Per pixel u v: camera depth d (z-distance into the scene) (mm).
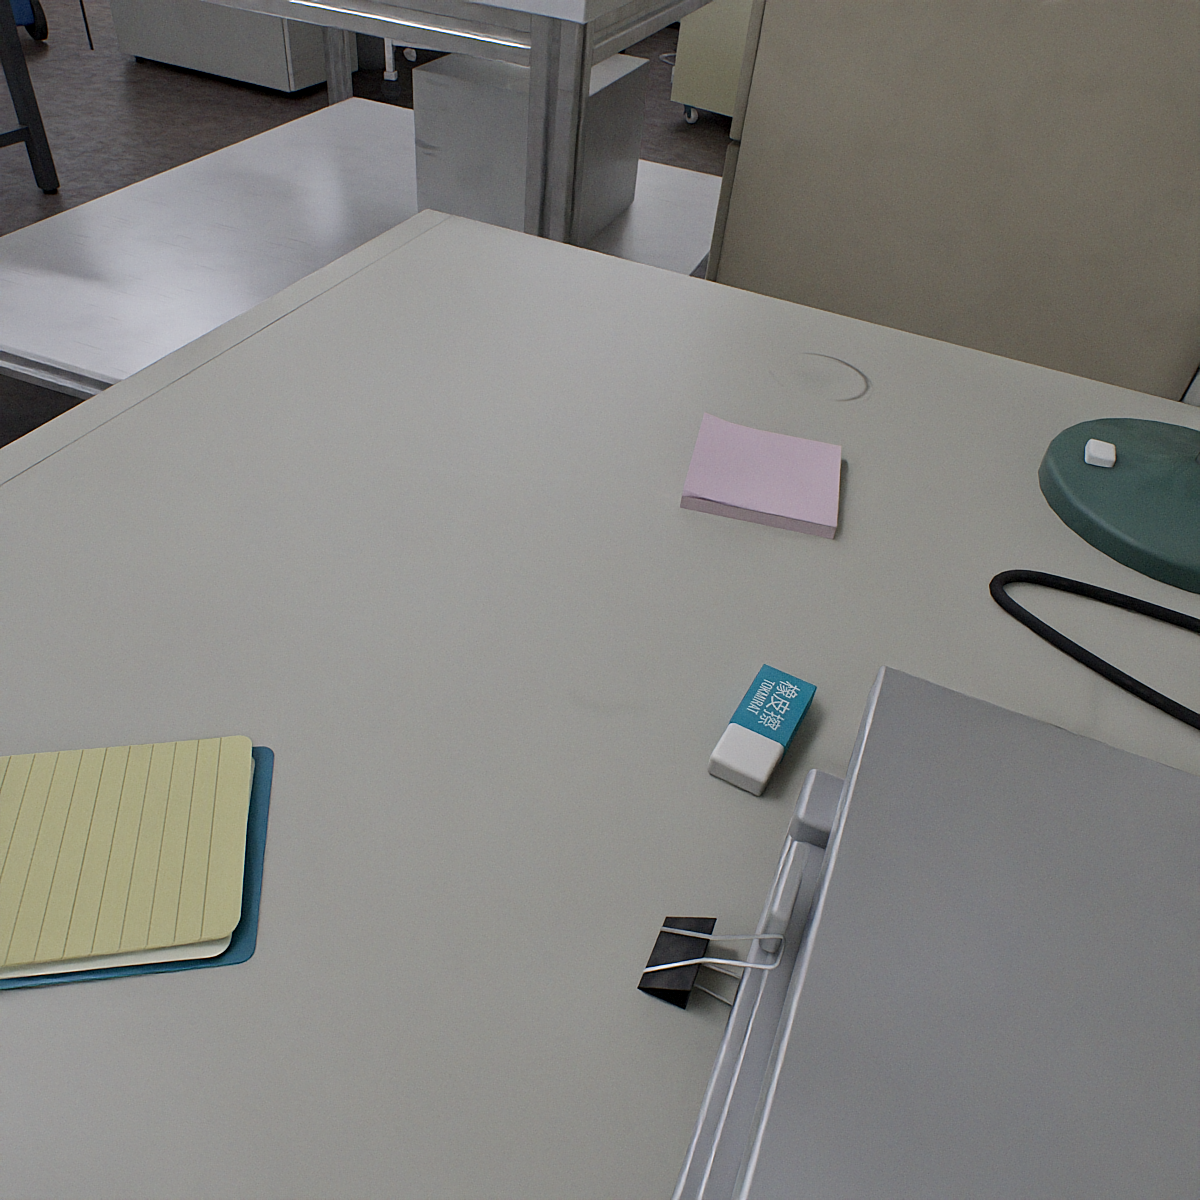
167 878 289
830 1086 228
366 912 292
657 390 555
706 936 281
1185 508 476
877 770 302
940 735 317
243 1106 248
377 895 297
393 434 493
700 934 283
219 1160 239
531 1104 256
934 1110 226
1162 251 1069
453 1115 252
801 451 505
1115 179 1046
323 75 3440
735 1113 244
